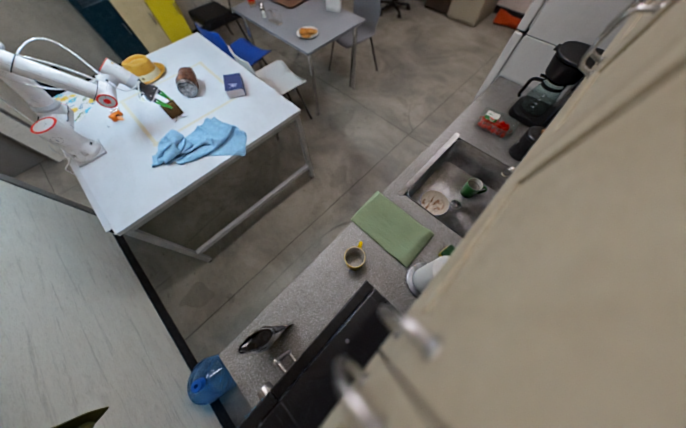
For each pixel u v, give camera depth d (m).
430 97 2.644
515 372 0.097
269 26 2.073
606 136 0.219
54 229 1.395
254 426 0.487
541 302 0.128
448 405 0.118
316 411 0.495
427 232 0.930
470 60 2.945
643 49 0.335
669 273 0.083
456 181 1.268
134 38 2.572
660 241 0.095
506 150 1.140
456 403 0.114
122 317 1.308
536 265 0.159
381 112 2.551
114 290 1.413
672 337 0.062
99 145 1.309
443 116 2.499
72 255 1.355
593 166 0.196
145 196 1.175
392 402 0.173
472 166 1.235
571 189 0.200
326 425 0.273
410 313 0.324
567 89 1.232
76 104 1.512
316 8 2.204
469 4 3.137
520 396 0.087
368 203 1.014
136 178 1.228
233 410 1.401
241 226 1.959
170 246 1.401
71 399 0.844
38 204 1.444
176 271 1.797
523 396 0.086
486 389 0.104
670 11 0.365
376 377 0.246
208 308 1.668
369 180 2.142
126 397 1.002
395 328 0.292
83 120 1.444
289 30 2.034
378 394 0.207
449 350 0.157
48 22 2.357
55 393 0.821
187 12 3.095
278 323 0.812
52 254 1.249
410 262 0.889
